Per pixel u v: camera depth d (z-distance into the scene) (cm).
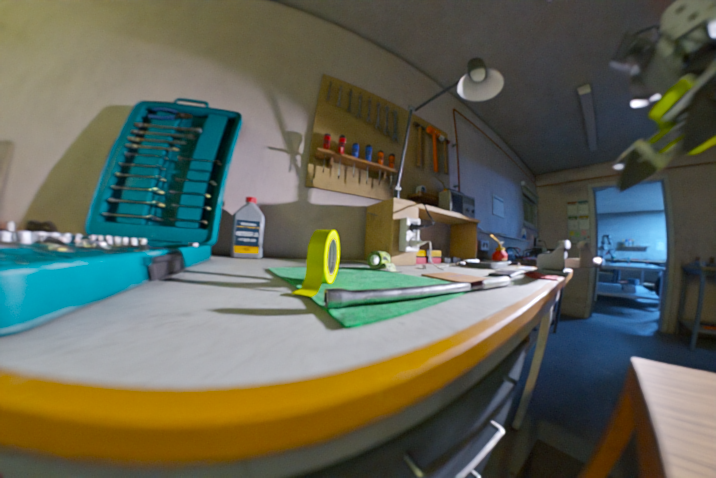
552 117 131.1
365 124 93.5
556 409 65.8
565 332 157.2
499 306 21.8
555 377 92.8
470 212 105.5
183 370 6.7
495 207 169.2
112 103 35.7
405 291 23.2
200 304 15.7
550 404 71.0
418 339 14.0
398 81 108.5
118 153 34.8
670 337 74.6
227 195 64.3
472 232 110.4
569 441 44.0
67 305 5.7
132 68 37.3
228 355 9.2
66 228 29.6
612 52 49.2
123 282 12.7
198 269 32.2
